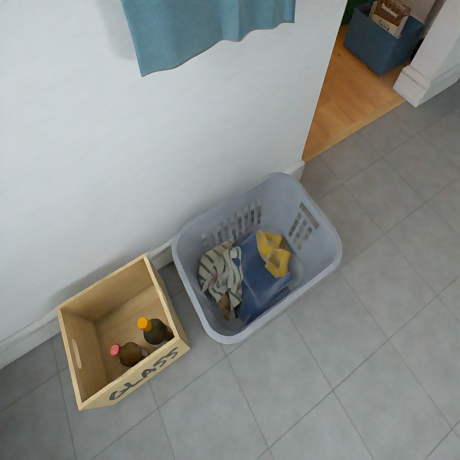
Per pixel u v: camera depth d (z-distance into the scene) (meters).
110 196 0.731
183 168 0.820
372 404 0.934
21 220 0.627
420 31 1.572
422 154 1.408
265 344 1.022
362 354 1.002
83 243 0.801
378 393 0.947
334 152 1.422
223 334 0.809
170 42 0.441
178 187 0.871
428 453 0.874
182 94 0.635
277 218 1.183
